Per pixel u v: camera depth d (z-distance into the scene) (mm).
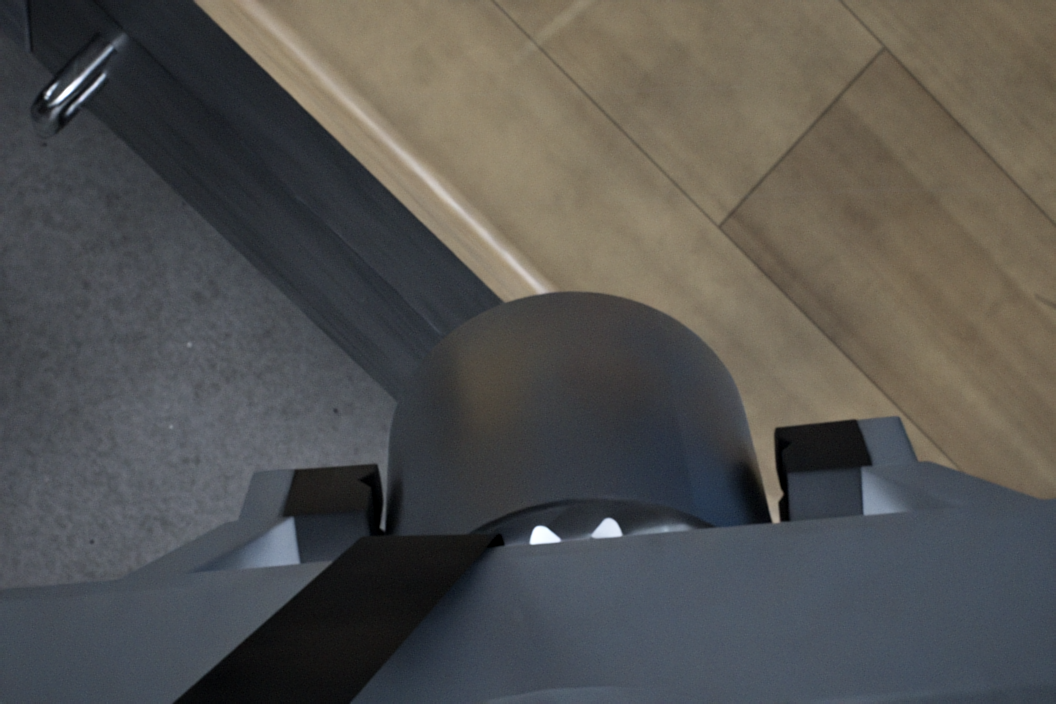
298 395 1285
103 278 1260
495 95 389
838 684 186
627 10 393
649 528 240
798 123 400
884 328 405
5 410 1252
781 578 205
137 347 1266
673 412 257
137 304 1265
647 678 190
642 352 268
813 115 401
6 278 1250
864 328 404
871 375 405
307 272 956
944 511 216
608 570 210
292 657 179
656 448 247
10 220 1249
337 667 175
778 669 189
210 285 1273
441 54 387
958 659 188
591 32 392
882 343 405
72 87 802
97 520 1265
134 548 1270
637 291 396
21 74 1247
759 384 401
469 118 388
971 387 409
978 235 408
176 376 1271
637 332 272
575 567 211
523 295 403
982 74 407
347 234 730
